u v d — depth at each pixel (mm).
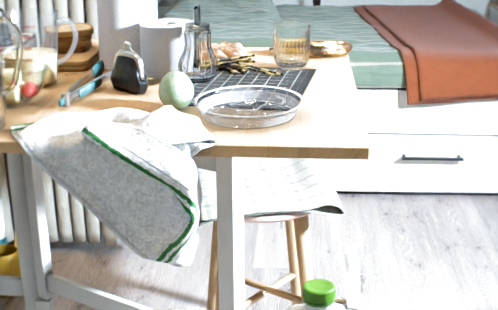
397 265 2436
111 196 1217
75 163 1209
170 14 3400
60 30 1704
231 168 1557
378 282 2337
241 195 1601
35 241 1952
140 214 1220
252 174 1901
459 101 2770
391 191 2941
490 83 2734
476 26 3225
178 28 1548
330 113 1340
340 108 1368
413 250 2531
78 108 1381
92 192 1234
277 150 1188
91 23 2270
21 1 2350
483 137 2847
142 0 1605
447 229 2675
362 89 2825
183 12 3496
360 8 3733
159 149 1181
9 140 1218
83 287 1922
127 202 1218
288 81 1534
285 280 1995
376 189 2943
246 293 2290
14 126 1260
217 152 1196
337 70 1629
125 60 1465
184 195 1183
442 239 2602
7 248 2325
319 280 956
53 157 1209
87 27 1730
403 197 2947
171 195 1205
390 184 2933
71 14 2273
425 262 2450
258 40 2827
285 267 2439
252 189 1811
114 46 1625
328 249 2551
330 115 1329
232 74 1590
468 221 2732
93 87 1473
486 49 2821
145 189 1213
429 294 2260
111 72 1545
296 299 1854
